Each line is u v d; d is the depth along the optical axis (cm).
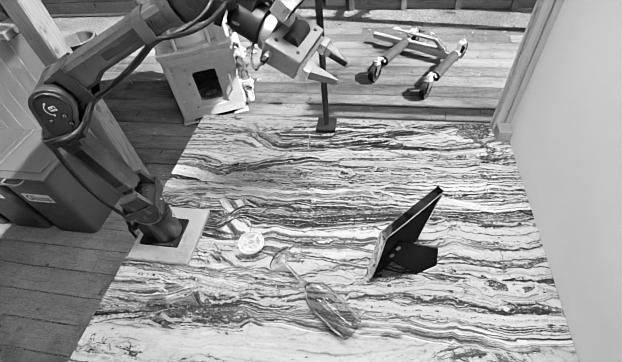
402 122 107.4
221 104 229.5
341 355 64.9
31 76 145.3
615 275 53.4
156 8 47.9
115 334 70.9
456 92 234.0
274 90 252.5
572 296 64.2
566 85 70.6
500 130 96.4
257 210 89.3
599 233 57.8
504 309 67.9
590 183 61.0
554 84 75.3
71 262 168.7
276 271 77.5
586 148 62.8
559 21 74.6
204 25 48.5
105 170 64.7
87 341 70.3
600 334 55.8
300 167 98.2
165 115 243.2
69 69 50.5
